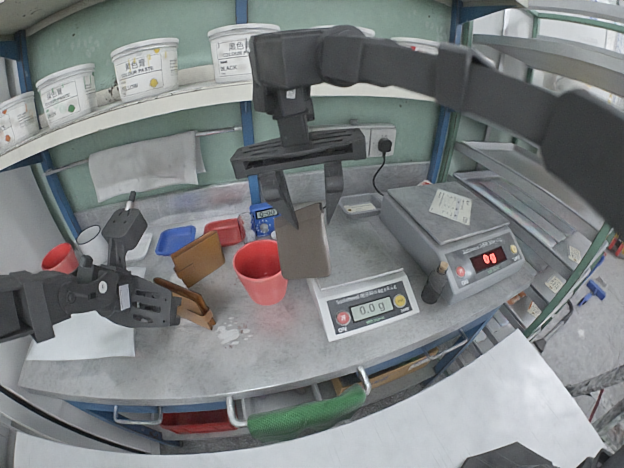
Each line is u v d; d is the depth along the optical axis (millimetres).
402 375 890
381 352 391
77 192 522
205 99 320
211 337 400
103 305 175
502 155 834
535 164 801
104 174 456
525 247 761
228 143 629
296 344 404
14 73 248
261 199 736
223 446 752
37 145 230
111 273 192
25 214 363
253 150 275
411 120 756
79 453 141
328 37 125
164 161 507
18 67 230
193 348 376
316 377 359
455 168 940
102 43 354
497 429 227
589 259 381
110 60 389
